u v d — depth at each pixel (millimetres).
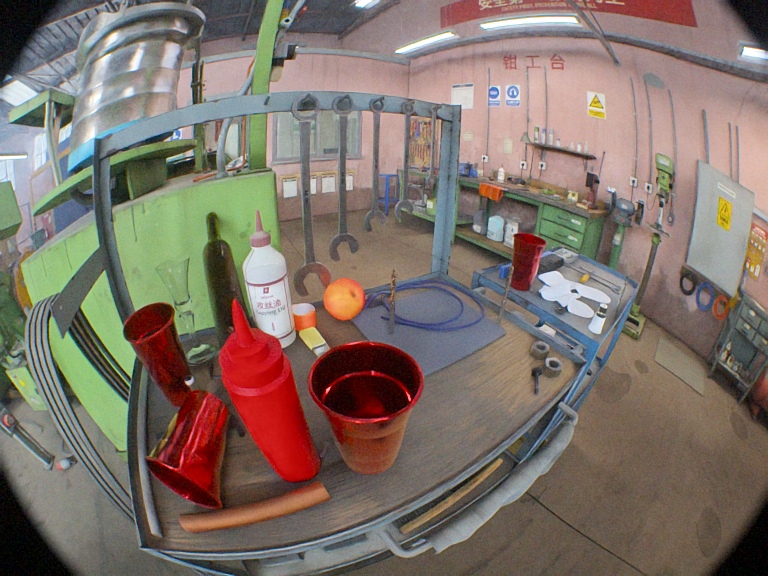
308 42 5532
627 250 2110
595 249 2322
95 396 376
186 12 274
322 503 210
